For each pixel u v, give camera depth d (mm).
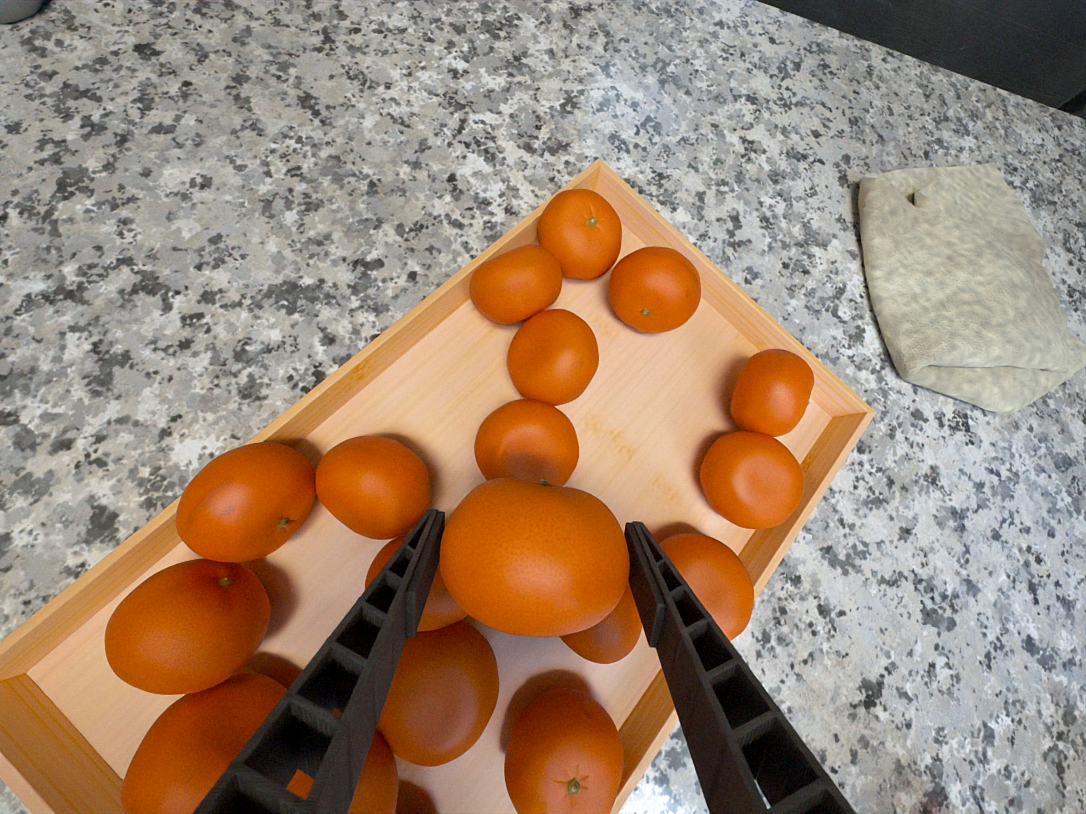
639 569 105
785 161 330
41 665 175
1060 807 241
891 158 352
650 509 234
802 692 233
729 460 215
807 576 250
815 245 314
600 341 254
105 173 239
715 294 267
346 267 249
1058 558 282
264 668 187
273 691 170
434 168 276
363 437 184
